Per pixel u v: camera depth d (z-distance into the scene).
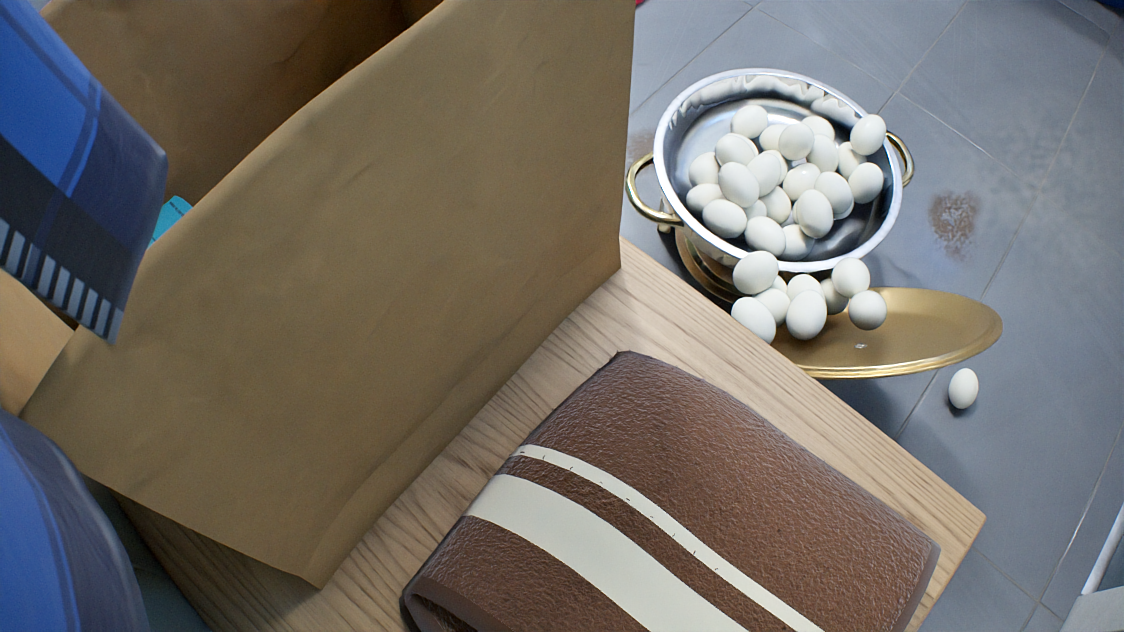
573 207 0.428
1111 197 1.088
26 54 0.108
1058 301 1.004
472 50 0.272
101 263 0.138
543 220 0.412
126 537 0.436
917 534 0.396
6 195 0.109
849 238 0.892
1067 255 1.039
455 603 0.397
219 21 0.359
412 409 0.420
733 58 1.244
